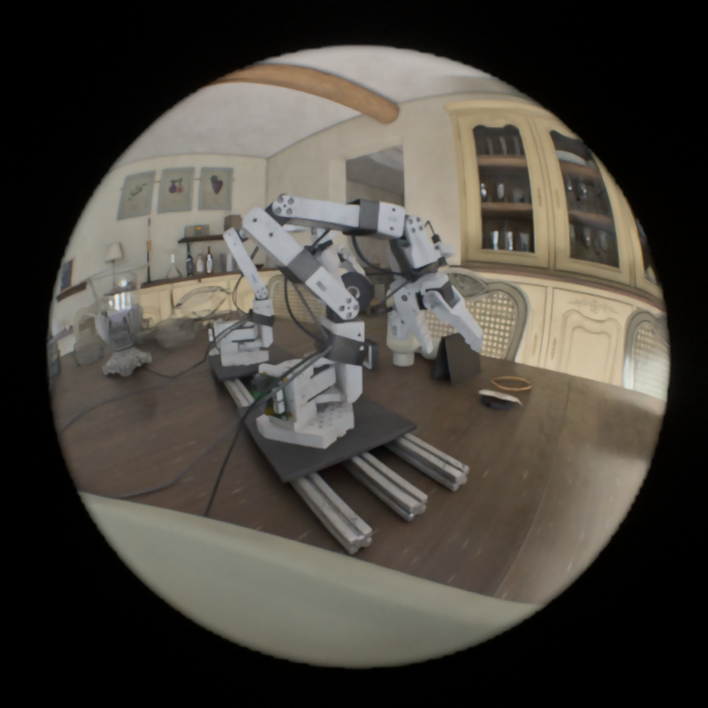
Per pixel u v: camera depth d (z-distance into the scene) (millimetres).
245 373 484
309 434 280
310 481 247
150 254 2341
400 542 197
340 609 69
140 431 330
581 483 221
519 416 373
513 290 663
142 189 1998
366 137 2096
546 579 126
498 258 1375
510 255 1326
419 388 482
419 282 325
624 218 778
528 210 1259
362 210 265
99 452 260
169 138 1663
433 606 56
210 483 255
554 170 993
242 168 2833
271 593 77
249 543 78
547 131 888
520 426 348
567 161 931
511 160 1191
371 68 1183
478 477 264
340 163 2522
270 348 626
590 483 215
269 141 2505
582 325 1104
